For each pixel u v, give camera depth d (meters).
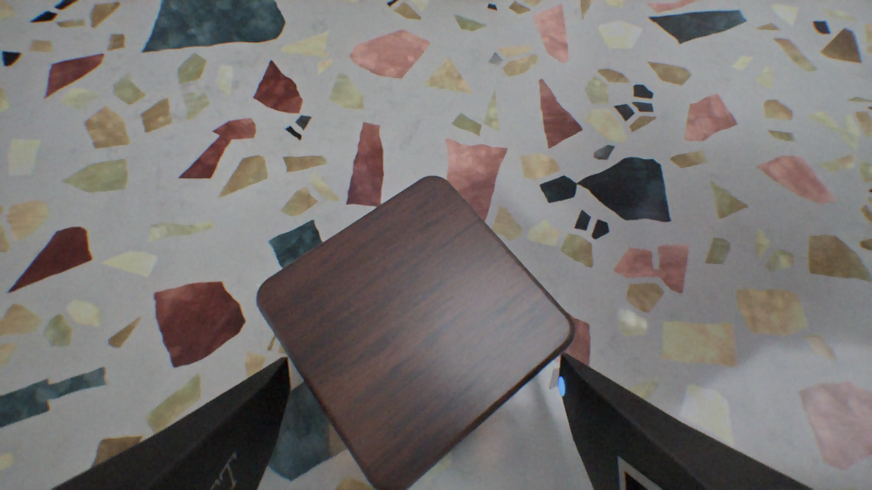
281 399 0.113
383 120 0.176
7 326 0.139
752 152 0.175
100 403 0.131
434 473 0.126
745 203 0.166
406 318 0.108
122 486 0.068
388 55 0.190
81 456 0.125
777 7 0.210
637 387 0.138
